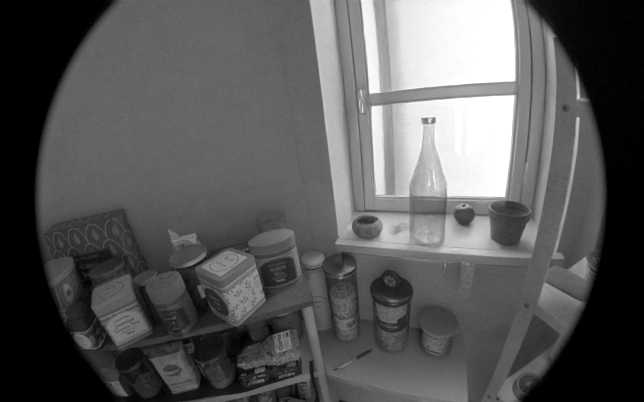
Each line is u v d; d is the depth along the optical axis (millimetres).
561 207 297
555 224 309
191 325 495
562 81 255
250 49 586
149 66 539
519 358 677
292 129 673
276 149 679
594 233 452
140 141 585
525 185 676
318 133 652
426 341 670
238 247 683
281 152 685
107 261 554
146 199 631
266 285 592
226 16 548
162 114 580
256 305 549
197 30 542
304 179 720
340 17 697
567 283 325
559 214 301
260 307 555
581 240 491
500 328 665
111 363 725
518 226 565
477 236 660
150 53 530
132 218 636
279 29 584
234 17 553
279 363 619
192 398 592
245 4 549
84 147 550
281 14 568
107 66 511
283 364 639
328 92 651
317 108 627
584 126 421
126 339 466
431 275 686
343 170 785
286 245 571
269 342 659
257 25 572
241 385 627
